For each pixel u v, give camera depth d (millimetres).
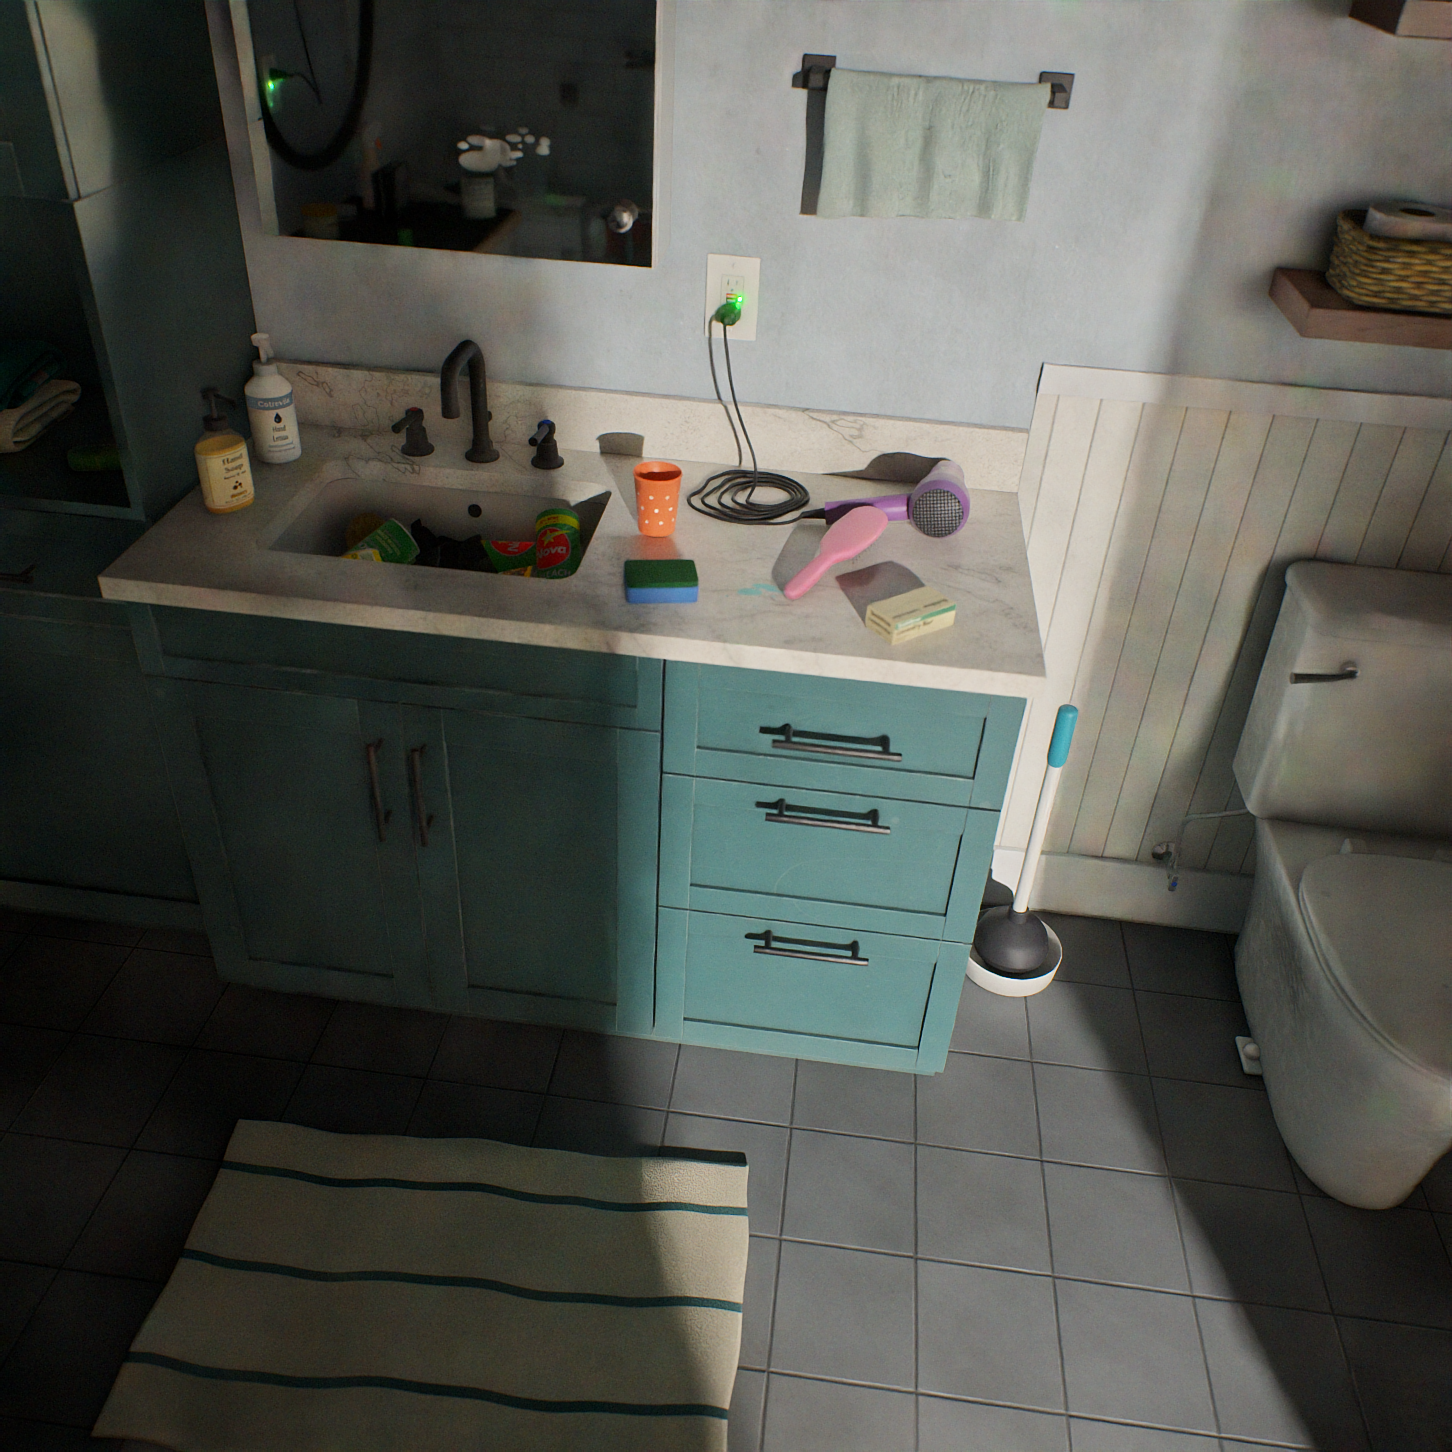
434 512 2030
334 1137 1988
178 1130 1996
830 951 1925
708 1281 1827
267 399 1906
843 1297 1825
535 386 2017
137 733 2000
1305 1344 1803
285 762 1842
